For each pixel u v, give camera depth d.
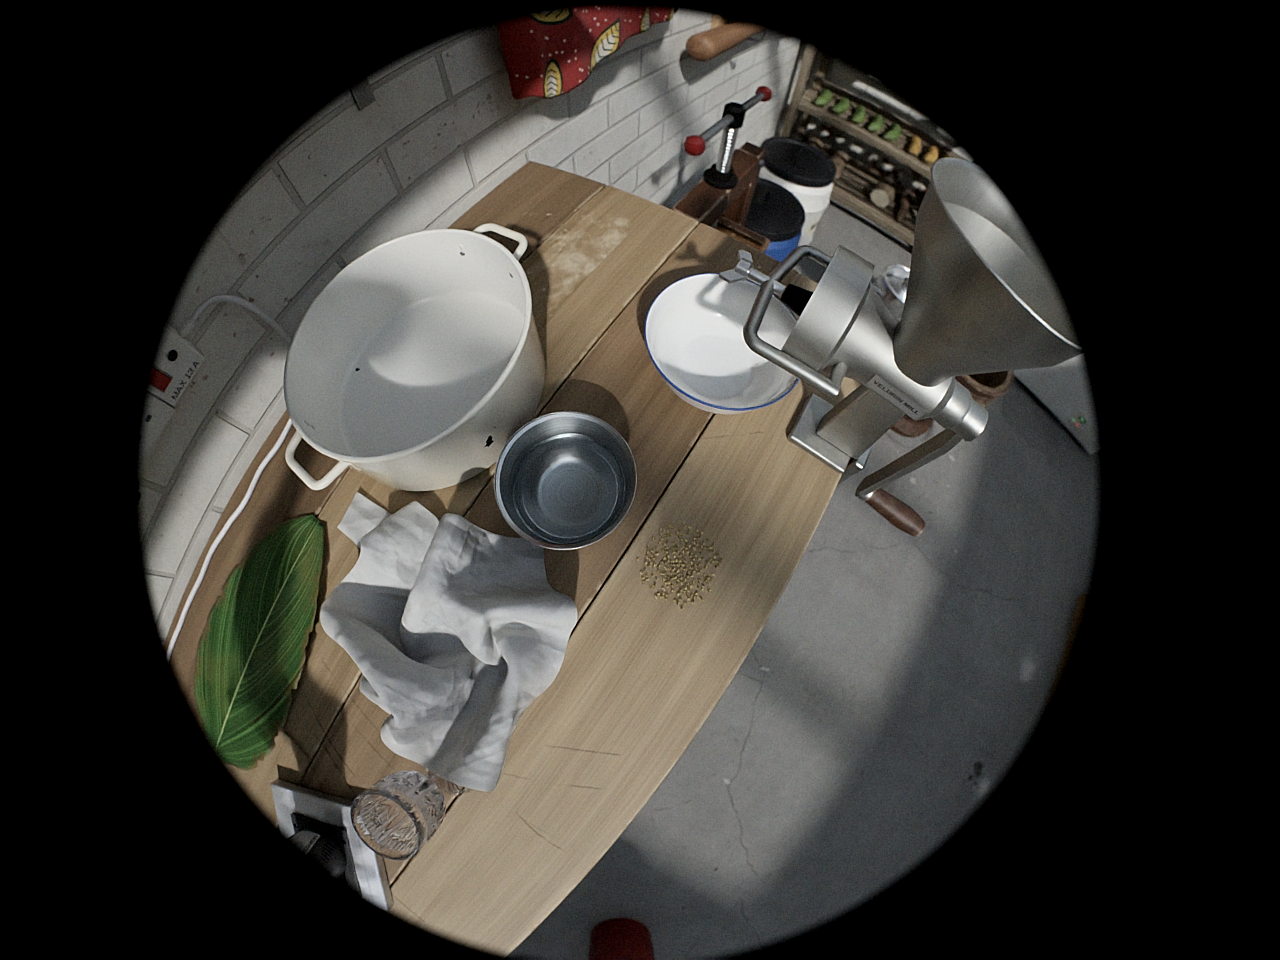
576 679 0.376
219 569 0.396
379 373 0.453
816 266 1.582
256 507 0.417
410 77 0.305
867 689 1.163
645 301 0.480
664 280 0.489
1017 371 1.398
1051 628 1.177
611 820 0.339
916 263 0.192
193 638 0.371
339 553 0.404
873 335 0.267
